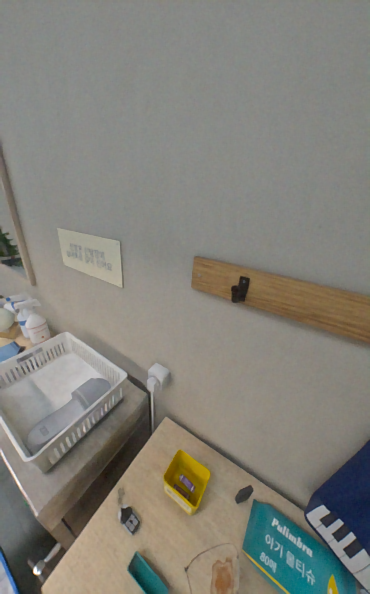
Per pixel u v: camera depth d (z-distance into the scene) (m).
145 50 0.304
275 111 0.244
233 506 0.444
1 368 0.553
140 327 0.571
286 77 0.227
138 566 0.351
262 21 0.220
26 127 0.558
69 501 0.414
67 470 0.412
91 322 0.738
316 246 0.272
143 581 0.335
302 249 0.283
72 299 0.765
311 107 0.224
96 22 0.331
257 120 0.258
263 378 0.396
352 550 0.310
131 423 0.568
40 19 0.397
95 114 0.403
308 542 0.366
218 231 0.345
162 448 0.551
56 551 0.451
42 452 0.366
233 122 0.274
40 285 0.916
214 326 0.421
